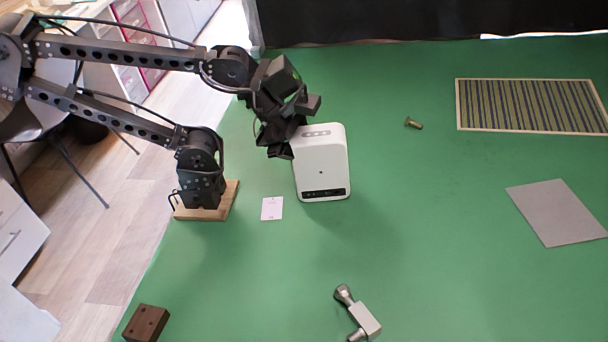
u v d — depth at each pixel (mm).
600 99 1113
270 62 806
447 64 1348
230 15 3888
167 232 970
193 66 784
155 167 2348
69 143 2649
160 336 778
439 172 994
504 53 1350
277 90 786
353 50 1505
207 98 2830
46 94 812
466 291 762
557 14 1360
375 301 771
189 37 3385
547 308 718
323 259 856
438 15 1437
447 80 1279
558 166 957
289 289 815
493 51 1369
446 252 828
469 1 1383
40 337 1568
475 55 1365
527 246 813
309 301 790
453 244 840
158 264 904
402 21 1458
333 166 893
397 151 1070
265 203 995
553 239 813
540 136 1039
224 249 910
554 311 713
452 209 906
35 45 716
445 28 1462
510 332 697
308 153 868
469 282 774
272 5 1491
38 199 2278
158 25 2996
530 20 1397
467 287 767
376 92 1284
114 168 2391
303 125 905
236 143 1188
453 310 738
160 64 770
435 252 832
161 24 2987
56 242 2018
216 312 799
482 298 747
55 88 794
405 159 1043
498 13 1391
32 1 2513
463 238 847
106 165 2423
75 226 2082
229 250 906
